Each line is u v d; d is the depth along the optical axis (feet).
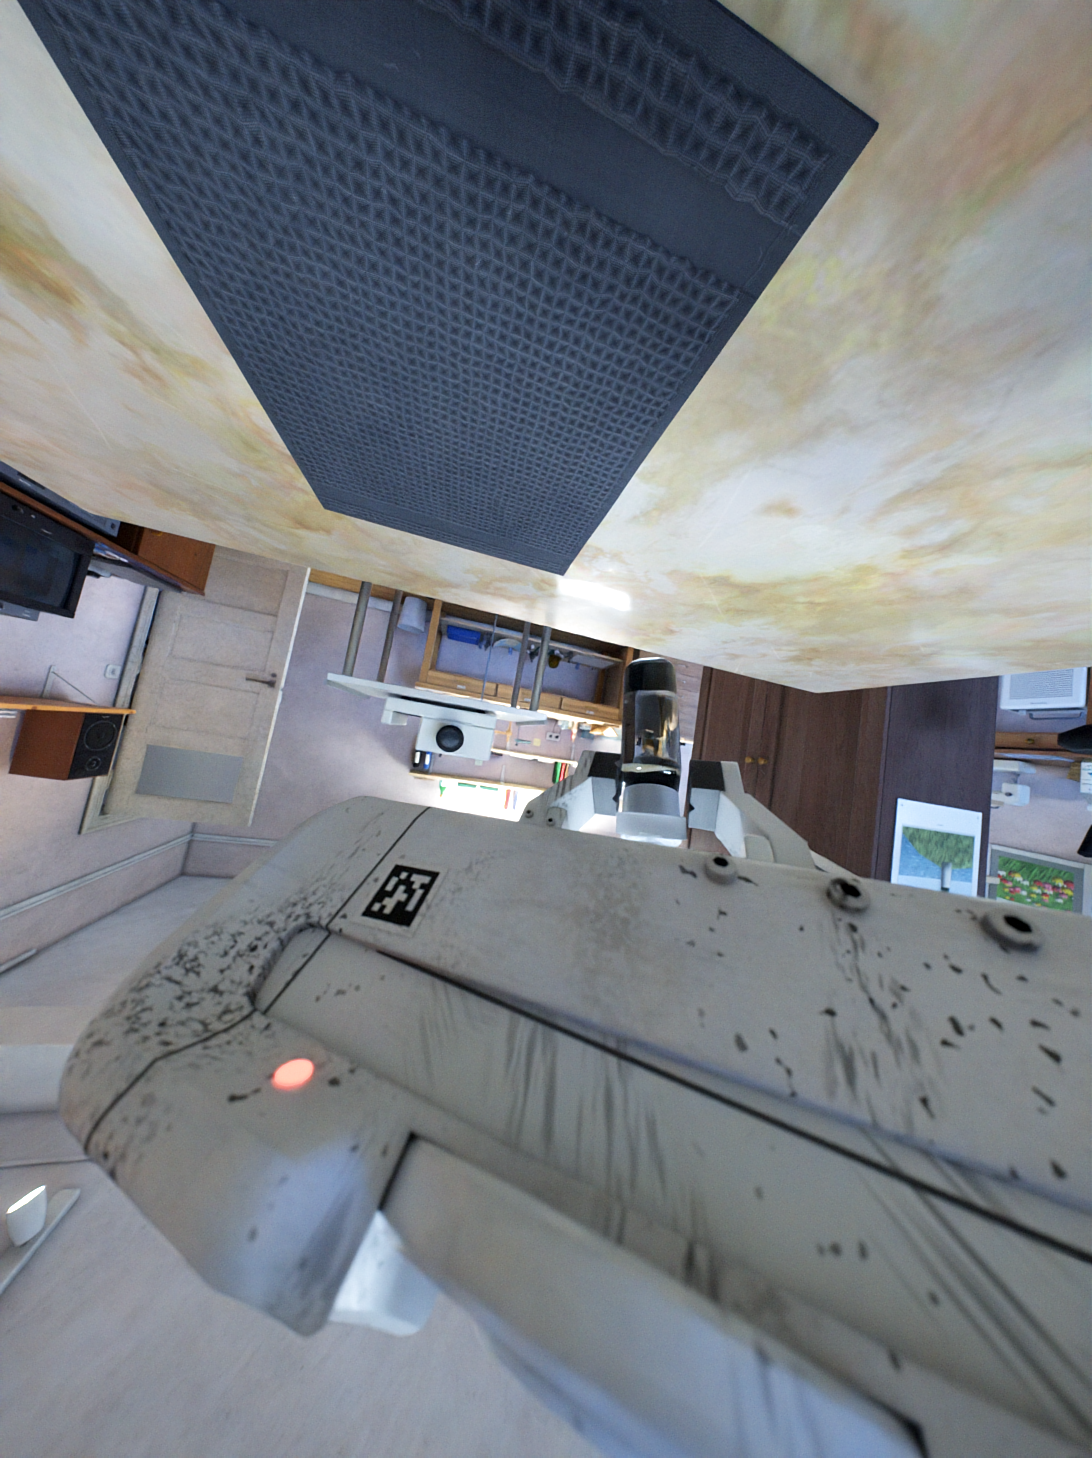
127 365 1.045
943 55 0.424
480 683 9.740
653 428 0.951
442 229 0.638
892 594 1.538
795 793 4.727
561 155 0.537
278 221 0.665
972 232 0.548
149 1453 2.455
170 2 0.468
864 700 4.126
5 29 0.515
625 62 0.456
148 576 5.784
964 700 4.204
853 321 0.675
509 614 2.609
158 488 1.696
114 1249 3.293
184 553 6.140
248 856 10.234
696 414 0.903
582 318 0.735
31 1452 2.396
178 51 0.504
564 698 10.300
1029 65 0.421
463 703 2.687
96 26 0.495
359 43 0.474
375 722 11.183
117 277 0.815
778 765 5.060
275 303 0.805
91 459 1.552
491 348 0.822
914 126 0.471
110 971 6.313
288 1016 0.212
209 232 0.699
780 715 5.180
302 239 0.685
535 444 1.066
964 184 0.508
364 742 11.085
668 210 0.572
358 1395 2.791
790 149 0.498
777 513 1.188
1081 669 6.094
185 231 0.704
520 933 0.226
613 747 13.084
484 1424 2.761
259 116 0.548
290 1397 2.736
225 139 0.577
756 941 0.202
